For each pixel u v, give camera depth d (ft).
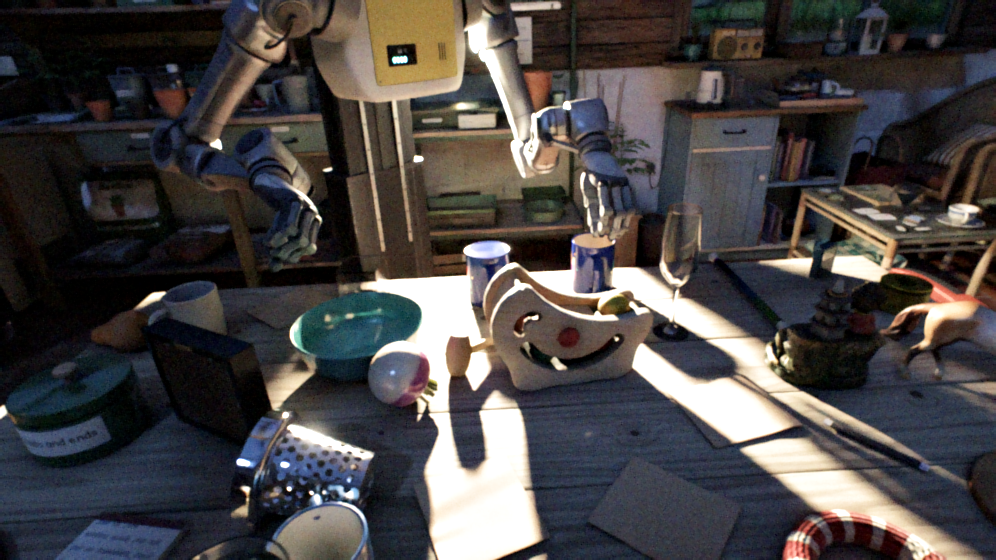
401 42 3.524
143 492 2.054
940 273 8.797
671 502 1.905
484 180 10.114
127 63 8.969
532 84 8.207
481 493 1.973
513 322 2.322
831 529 1.697
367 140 4.242
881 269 3.515
